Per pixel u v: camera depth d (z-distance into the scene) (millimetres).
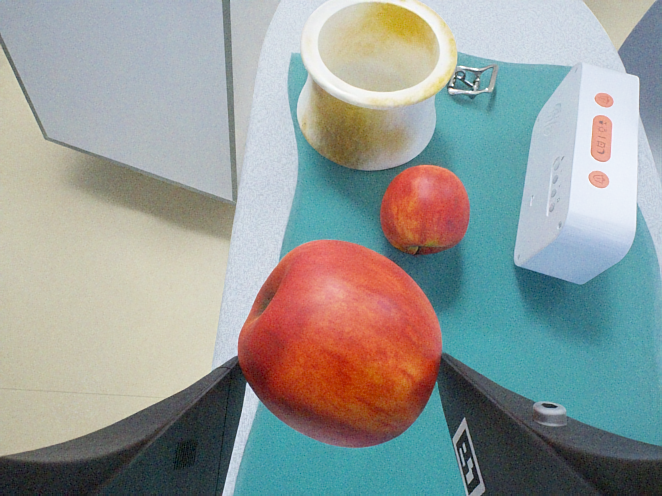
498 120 392
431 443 282
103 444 74
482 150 378
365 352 109
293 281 121
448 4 453
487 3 456
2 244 1256
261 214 346
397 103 296
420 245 290
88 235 1277
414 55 365
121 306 1195
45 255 1247
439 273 330
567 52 431
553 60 426
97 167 1372
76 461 59
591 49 434
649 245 346
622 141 288
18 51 974
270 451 277
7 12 902
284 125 383
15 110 1450
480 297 324
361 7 341
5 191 1326
